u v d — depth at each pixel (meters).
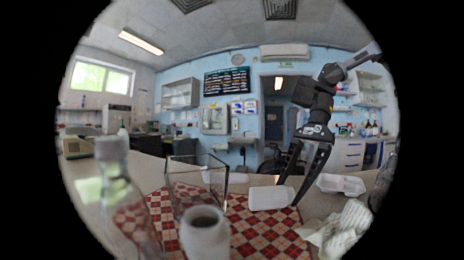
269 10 1.196
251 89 2.248
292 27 1.474
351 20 0.697
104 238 0.060
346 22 0.807
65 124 0.853
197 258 0.060
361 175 0.218
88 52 1.060
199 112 2.599
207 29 1.731
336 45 1.510
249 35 1.910
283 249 0.093
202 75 2.622
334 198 0.173
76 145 0.281
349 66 0.171
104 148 0.052
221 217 0.083
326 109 0.201
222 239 0.071
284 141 5.401
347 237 0.051
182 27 1.588
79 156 0.292
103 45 1.258
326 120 0.201
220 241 0.068
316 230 0.095
